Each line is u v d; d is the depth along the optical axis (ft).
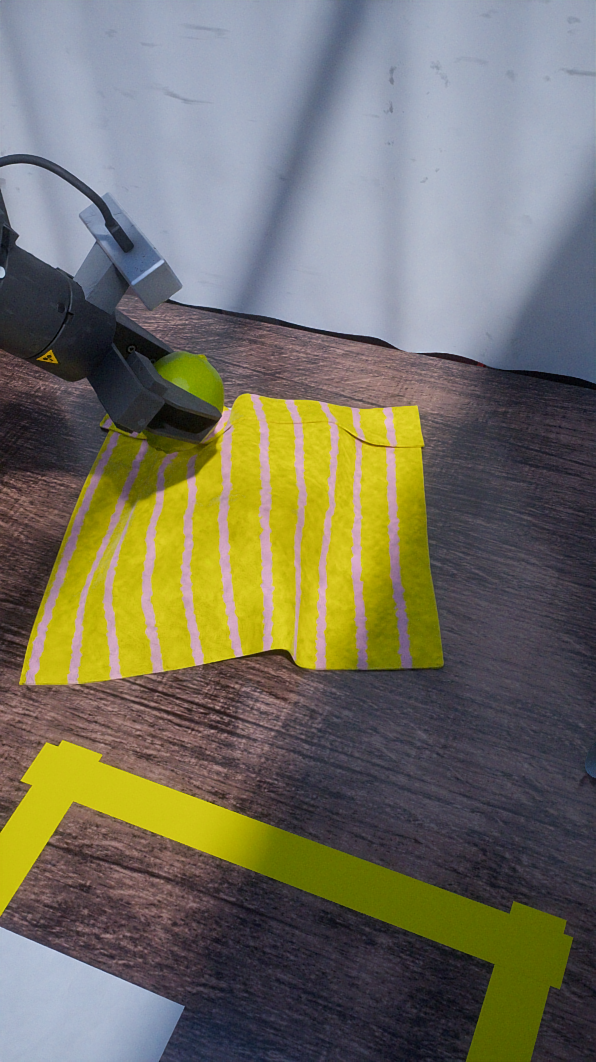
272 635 2.291
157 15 2.746
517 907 1.958
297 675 2.352
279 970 1.901
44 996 1.890
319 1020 1.838
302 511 2.490
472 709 2.265
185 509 2.509
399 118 2.672
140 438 2.925
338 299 3.155
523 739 2.207
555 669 2.326
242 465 2.538
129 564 2.455
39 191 3.358
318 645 2.395
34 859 2.077
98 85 2.995
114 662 2.381
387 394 3.021
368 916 1.962
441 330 3.088
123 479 2.822
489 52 2.484
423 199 2.794
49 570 2.614
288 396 3.039
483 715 2.253
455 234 2.856
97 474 2.841
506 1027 1.812
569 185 2.637
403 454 2.831
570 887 1.980
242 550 2.374
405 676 2.335
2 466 2.894
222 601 2.360
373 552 2.587
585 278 2.801
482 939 1.919
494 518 2.657
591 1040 1.791
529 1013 1.826
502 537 2.610
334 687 2.324
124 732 2.272
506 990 1.855
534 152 2.593
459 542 2.606
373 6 2.526
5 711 2.327
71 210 3.324
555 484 2.730
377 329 3.189
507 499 2.701
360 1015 1.840
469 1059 1.780
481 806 2.105
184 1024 1.845
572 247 2.751
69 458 2.902
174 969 1.913
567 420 2.901
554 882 1.988
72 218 3.346
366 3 2.528
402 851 2.048
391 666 2.348
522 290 2.874
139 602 2.392
